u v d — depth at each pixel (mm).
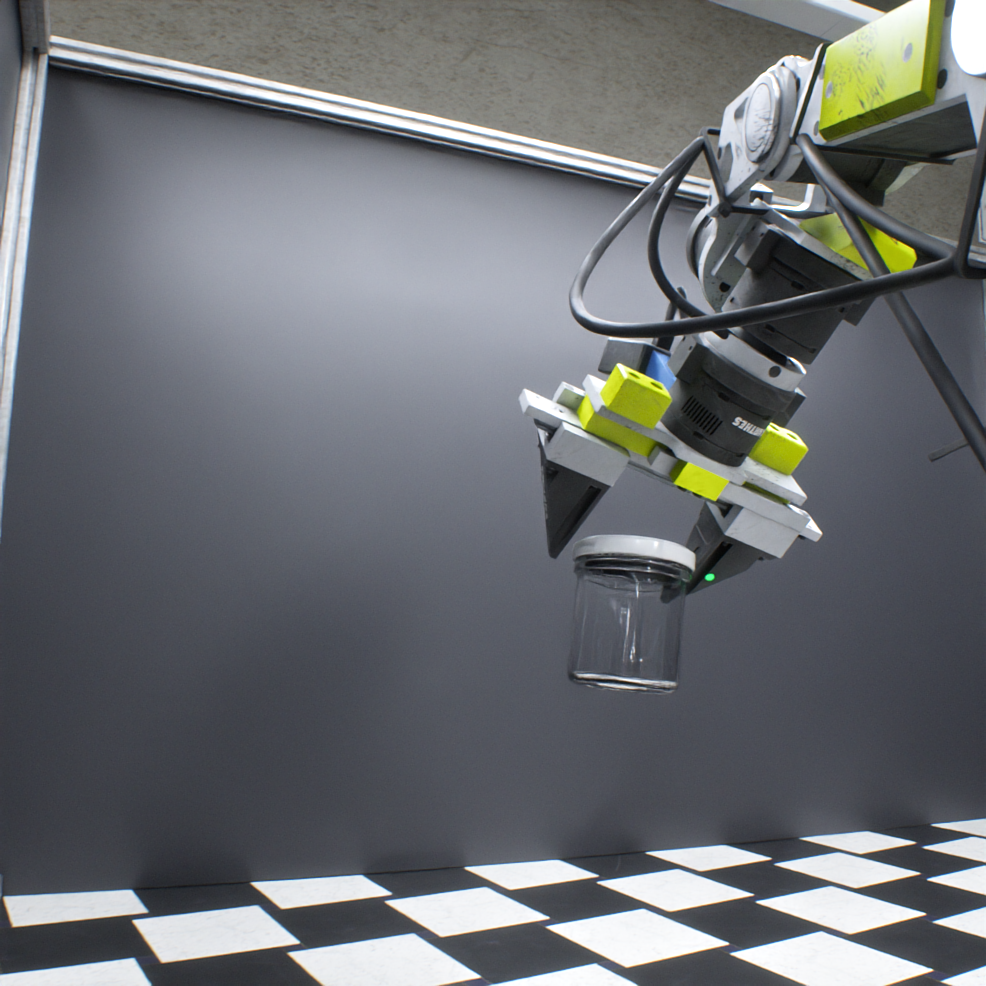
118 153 847
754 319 336
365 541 895
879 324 1172
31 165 799
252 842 827
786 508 553
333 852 853
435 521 924
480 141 965
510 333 976
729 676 1032
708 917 758
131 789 795
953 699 1153
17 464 789
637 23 1948
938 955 671
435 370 941
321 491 885
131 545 817
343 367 906
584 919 749
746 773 1027
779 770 1044
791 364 524
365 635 886
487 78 1804
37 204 816
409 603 905
